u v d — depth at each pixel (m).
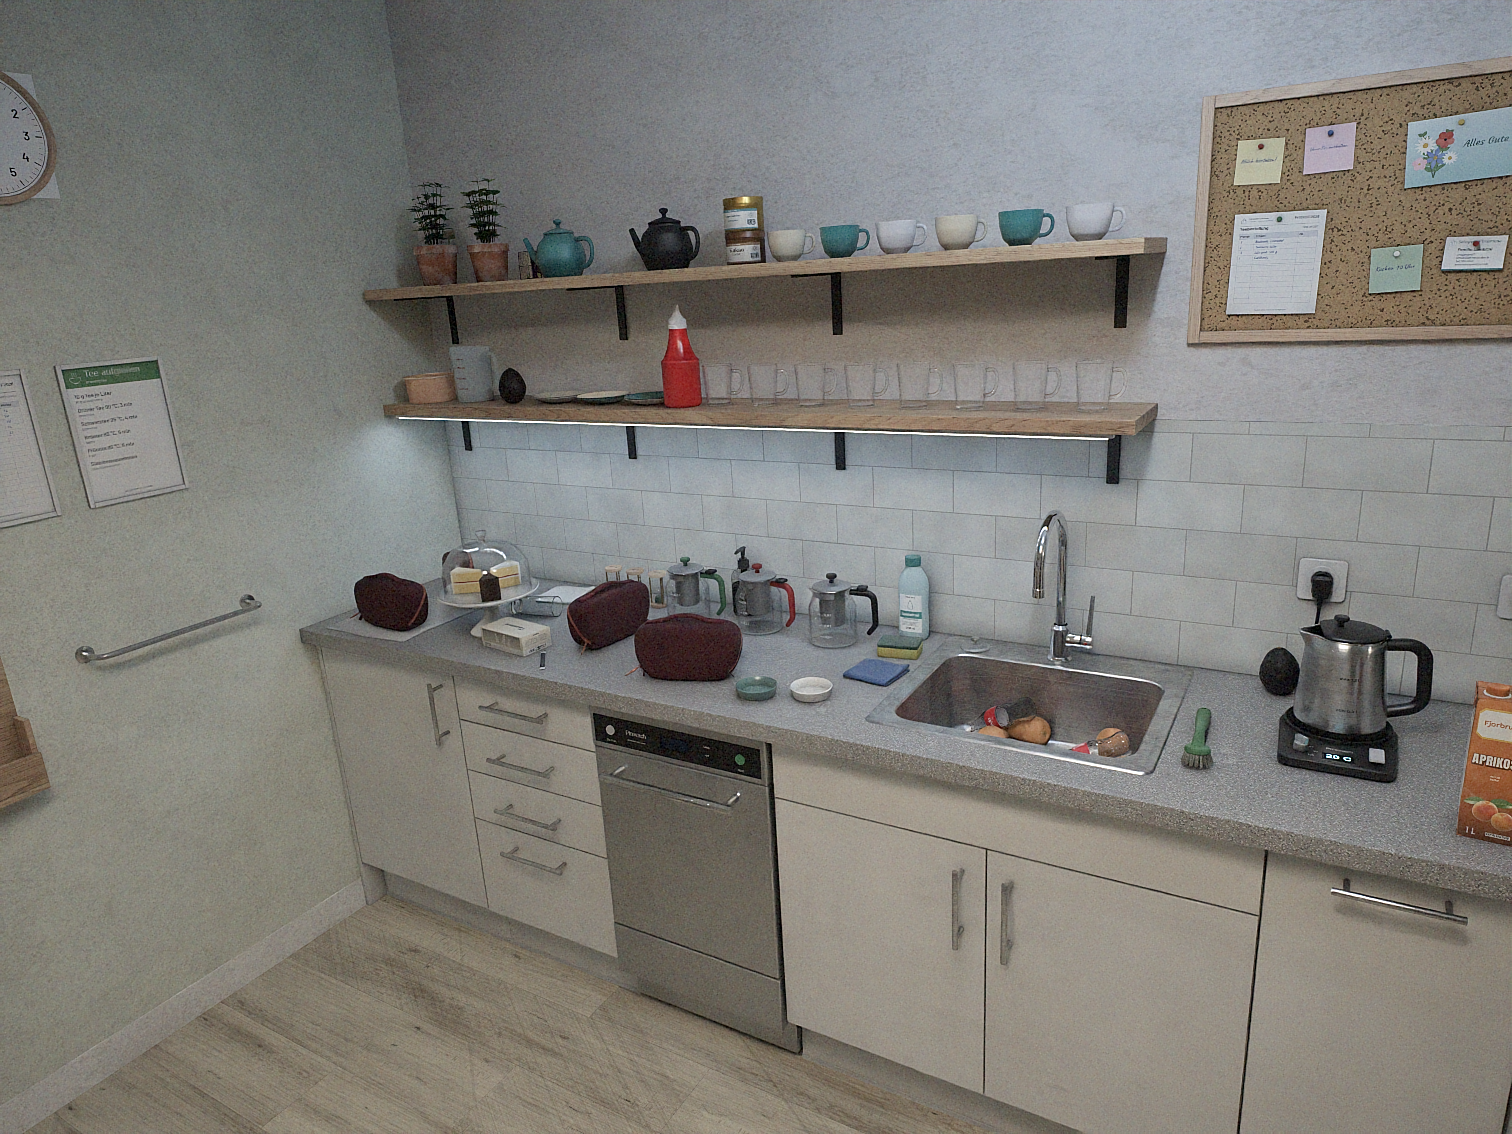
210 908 2.581
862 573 2.466
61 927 2.273
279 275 2.577
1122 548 2.123
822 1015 2.159
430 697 2.497
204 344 2.426
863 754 1.869
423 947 2.789
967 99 2.047
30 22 2.053
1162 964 1.715
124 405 2.277
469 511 3.136
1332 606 1.945
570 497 2.899
